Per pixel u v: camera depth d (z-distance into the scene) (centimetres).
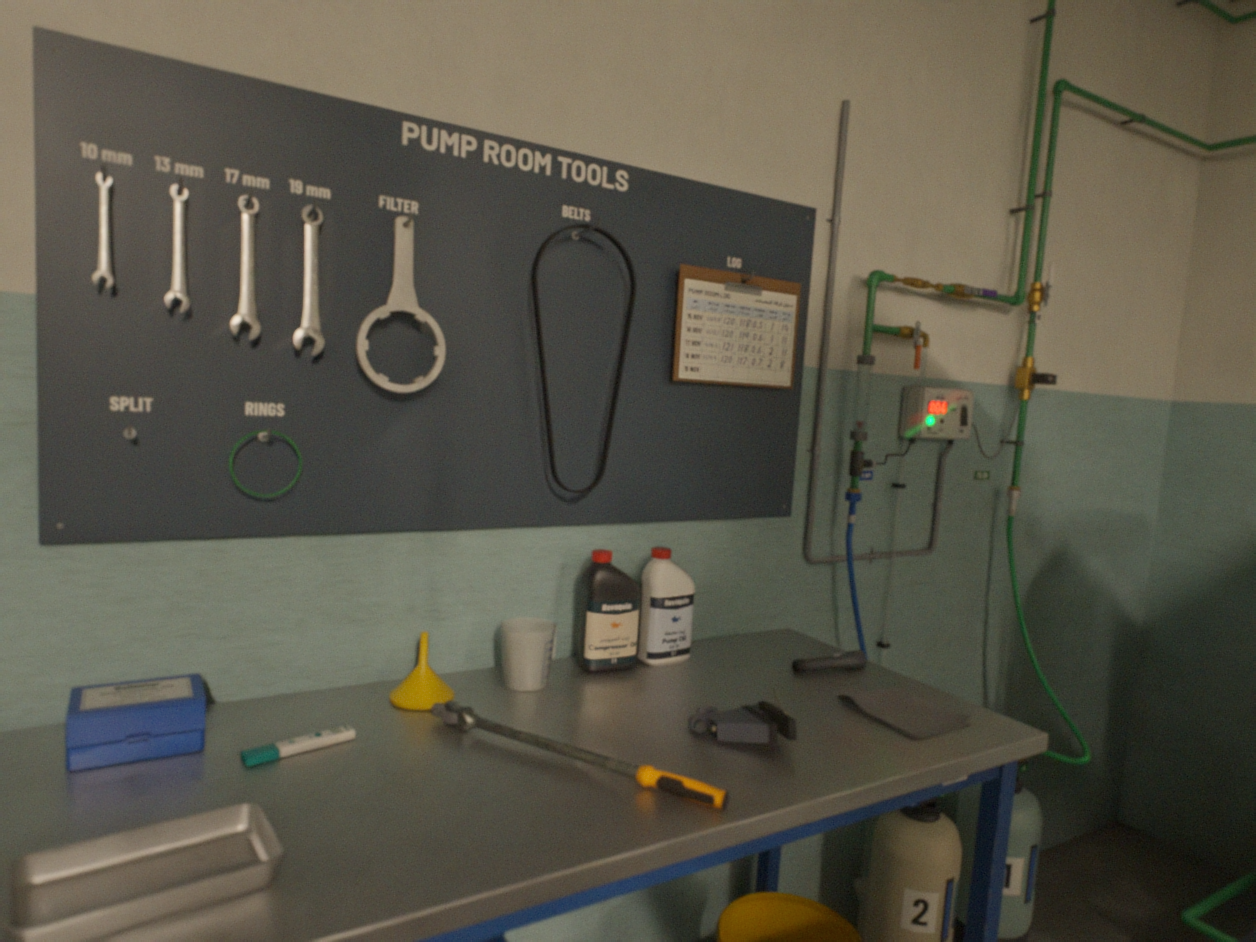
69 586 118.9
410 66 135.0
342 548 138.6
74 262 113.1
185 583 126.8
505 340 147.2
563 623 162.8
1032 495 240.3
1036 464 239.5
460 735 123.5
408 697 132.5
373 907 82.3
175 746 111.3
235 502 127.3
